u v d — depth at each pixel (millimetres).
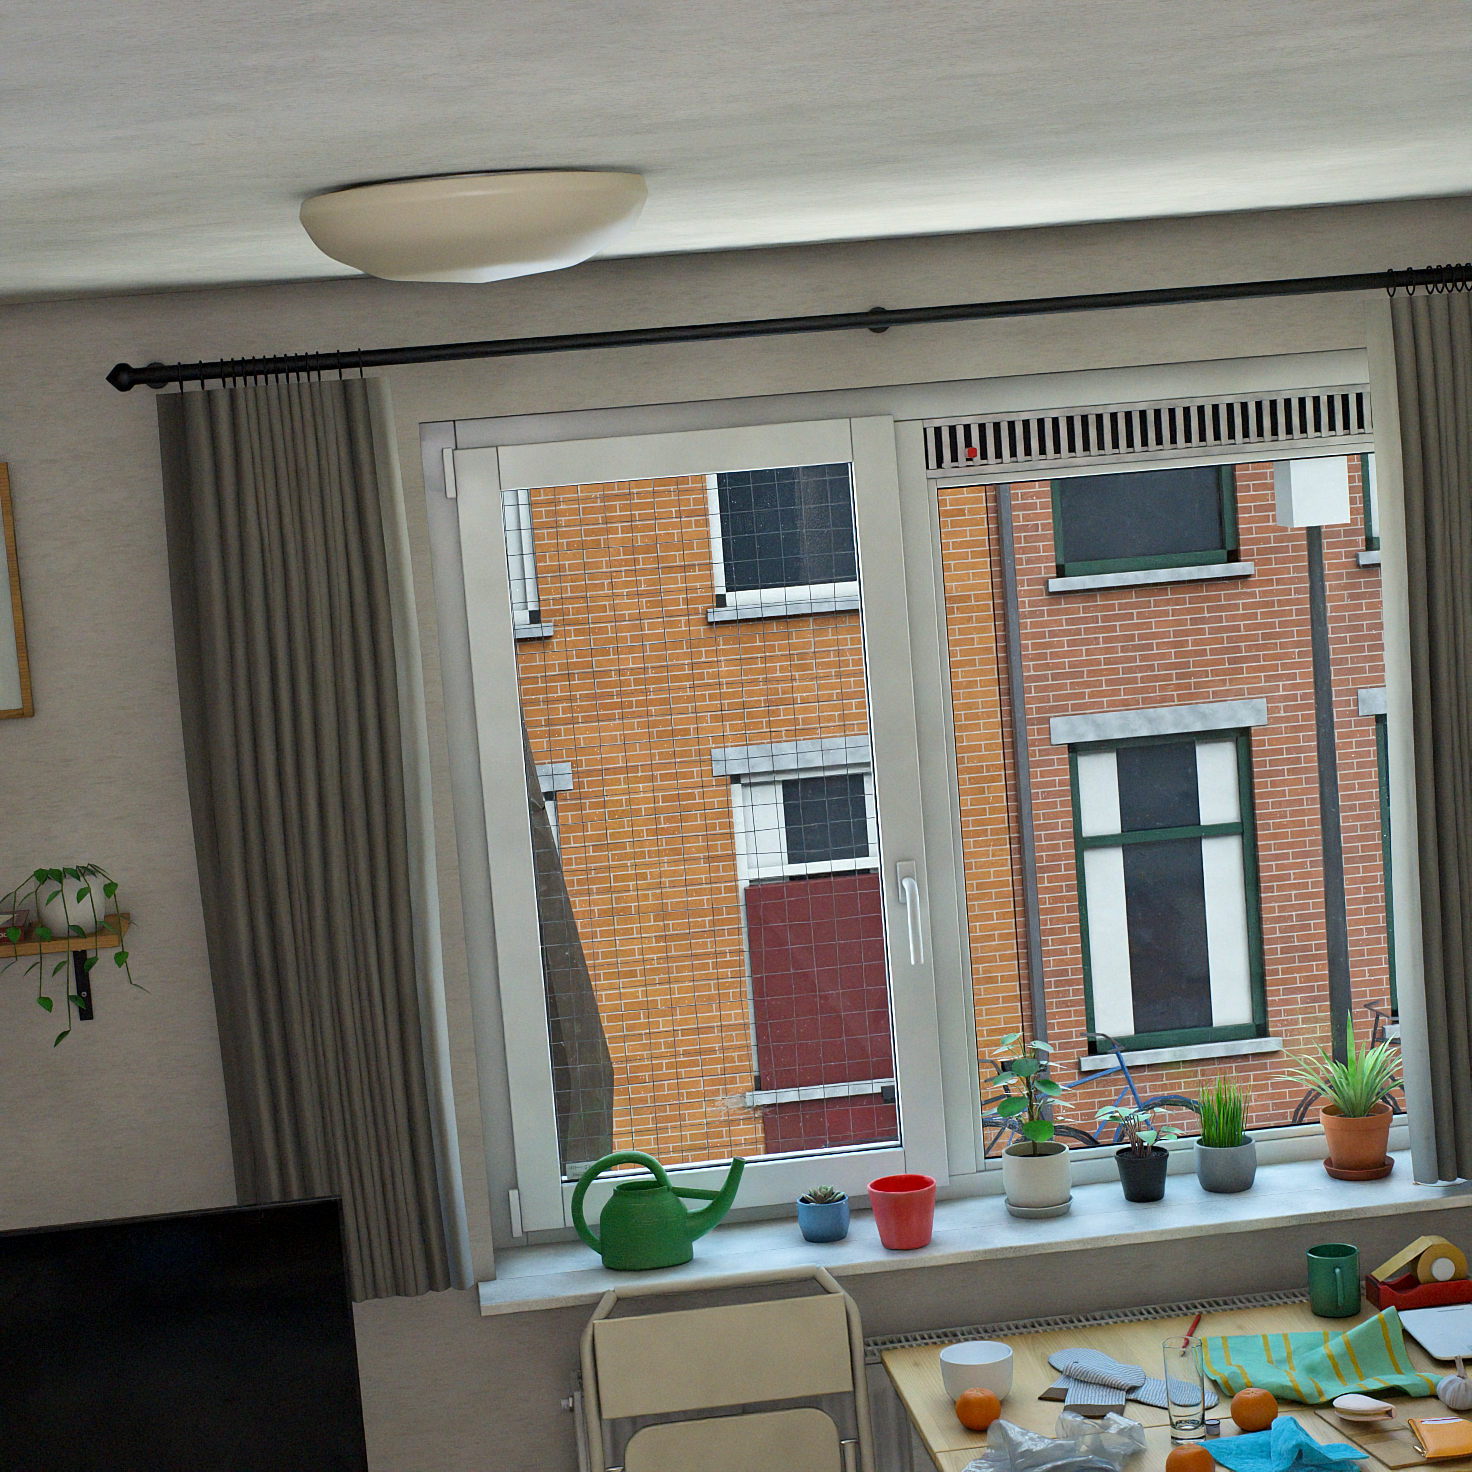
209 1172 4614
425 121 2200
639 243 4128
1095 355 4643
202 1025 4590
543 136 2396
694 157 2726
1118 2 1811
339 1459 4459
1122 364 4650
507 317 4533
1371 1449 4015
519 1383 4705
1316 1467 3970
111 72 1762
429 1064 4548
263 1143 4533
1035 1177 4766
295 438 4427
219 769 4475
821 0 1691
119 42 1633
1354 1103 4861
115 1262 4390
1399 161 3634
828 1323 4581
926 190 3468
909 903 4801
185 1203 4615
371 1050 4532
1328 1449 3986
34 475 4476
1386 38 2152
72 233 3064
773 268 4572
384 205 2691
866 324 4521
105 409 4478
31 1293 4381
